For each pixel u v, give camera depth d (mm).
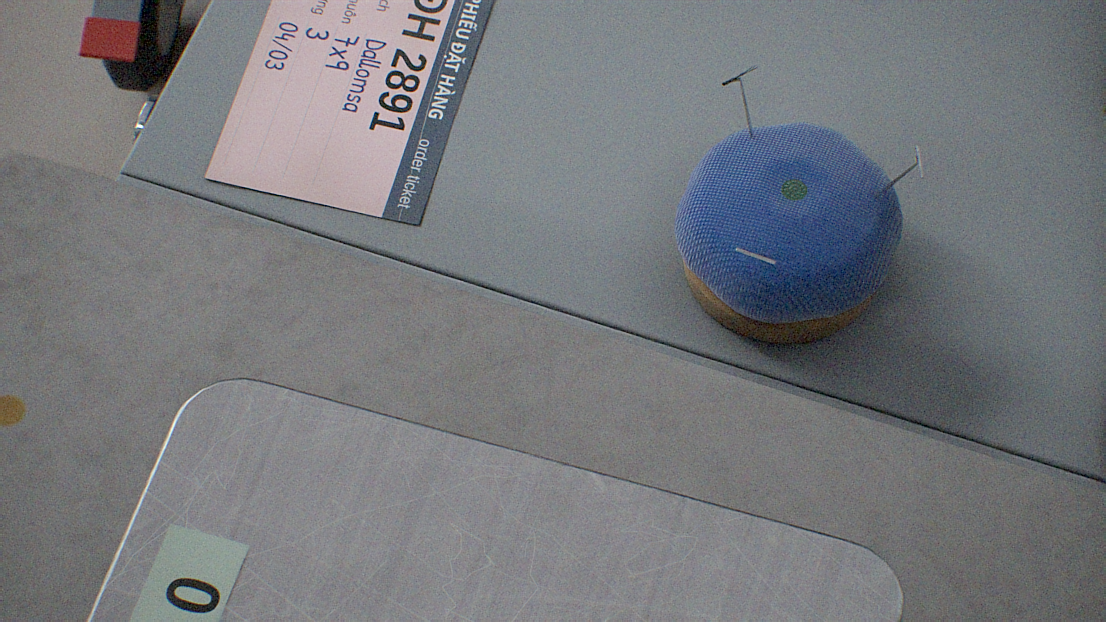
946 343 1032
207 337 957
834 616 895
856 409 1019
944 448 945
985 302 1041
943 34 1096
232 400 926
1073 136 1076
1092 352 1032
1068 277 1047
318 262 972
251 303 964
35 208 979
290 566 899
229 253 973
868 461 942
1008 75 1088
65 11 1991
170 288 966
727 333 1032
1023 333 1035
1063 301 1042
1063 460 1011
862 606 897
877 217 1005
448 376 953
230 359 953
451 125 1071
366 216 1051
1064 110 1081
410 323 962
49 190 983
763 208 999
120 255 971
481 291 1038
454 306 965
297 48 1085
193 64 1081
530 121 1073
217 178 1056
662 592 898
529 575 899
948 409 1020
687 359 1026
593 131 1071
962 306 1040
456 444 920
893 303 1040
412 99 1075
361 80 1078
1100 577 924
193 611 890
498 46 1088
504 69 1083
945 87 1085
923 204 1060
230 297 965
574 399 950
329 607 893
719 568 902
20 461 934
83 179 985
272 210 1051
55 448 936
